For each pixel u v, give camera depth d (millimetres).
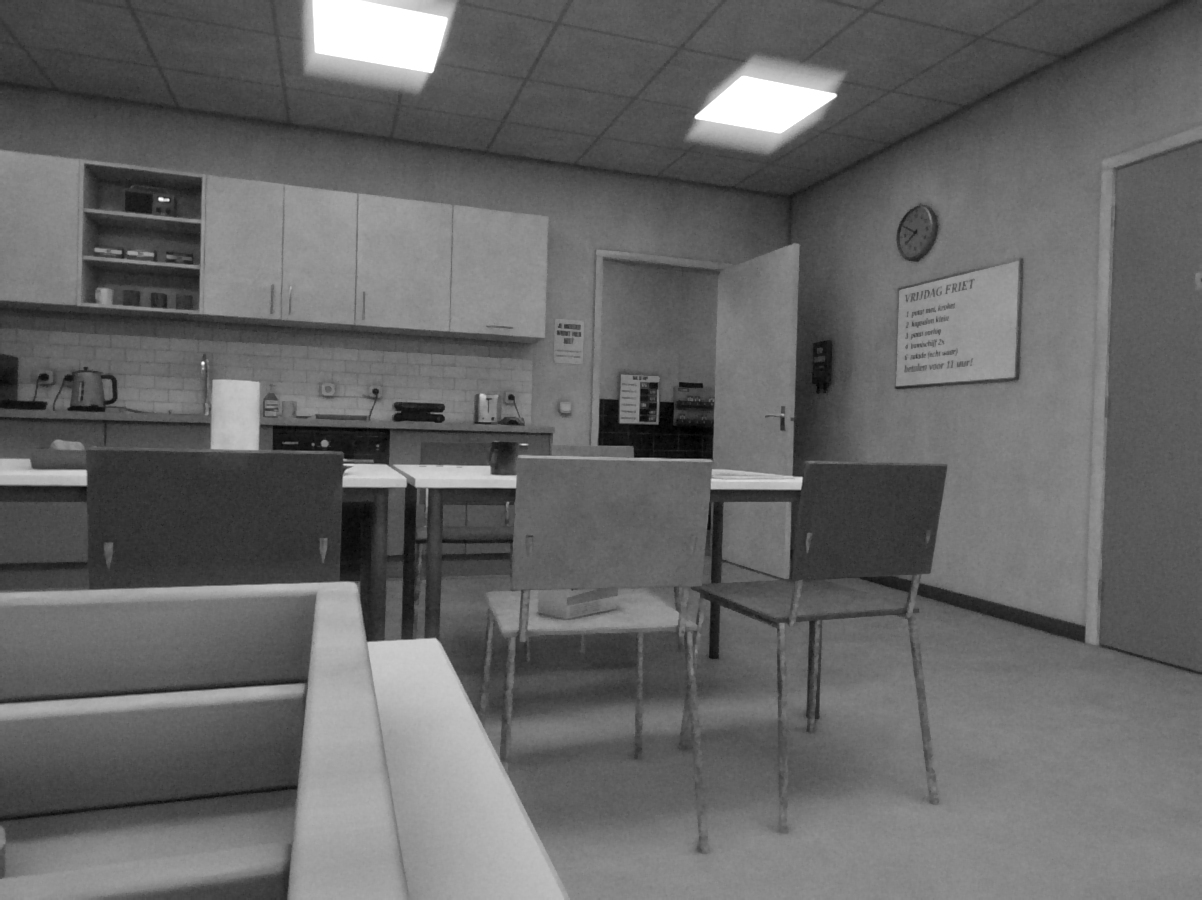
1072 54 3684
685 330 7436
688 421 7385
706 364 7513
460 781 268
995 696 2734
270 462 1393
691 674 1689
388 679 376
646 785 1956
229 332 4717
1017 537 3915
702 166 5348
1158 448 3257
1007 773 2090
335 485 1439
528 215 4961
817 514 1754
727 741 2257
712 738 2276
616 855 1625
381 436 4446
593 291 5457
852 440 5174
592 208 5443
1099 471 3489
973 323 4198
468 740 304
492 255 4892
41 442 3931
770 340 5113
